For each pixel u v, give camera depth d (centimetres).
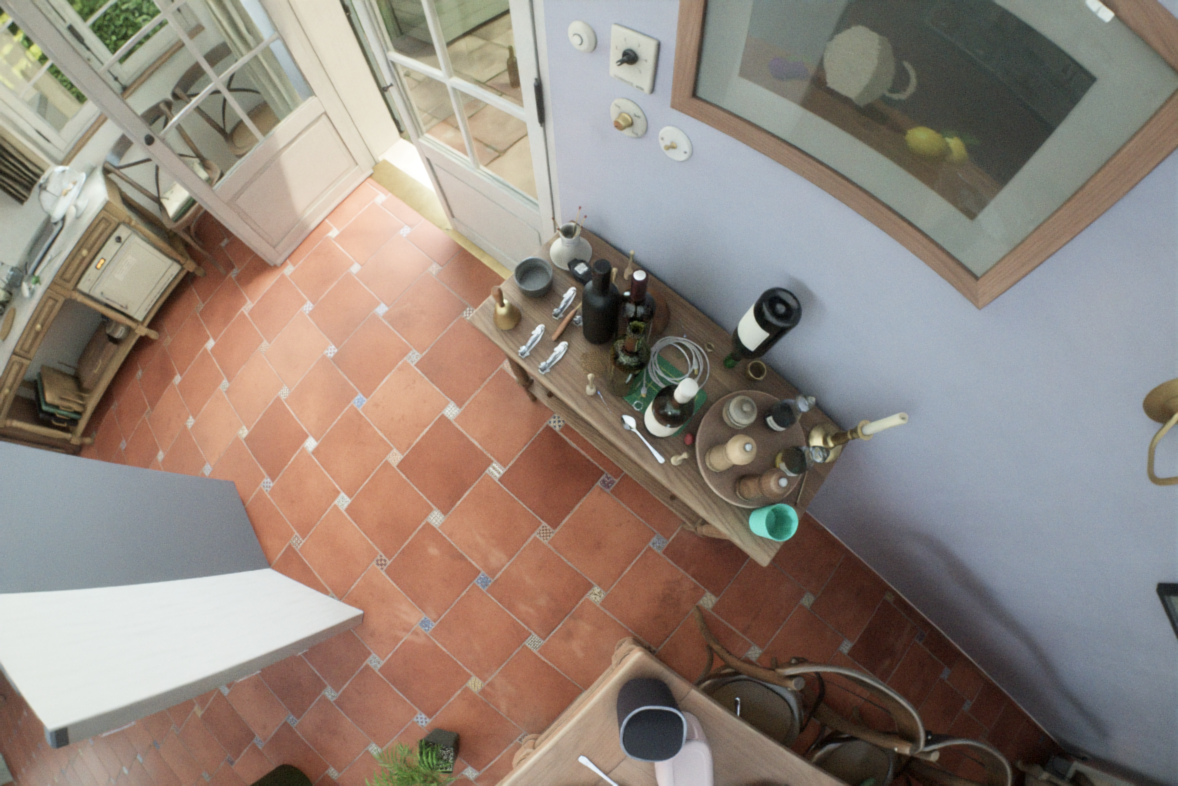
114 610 64.5
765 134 48.7
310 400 175.5
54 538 60.0
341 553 159.7
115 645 53.9
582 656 151.9
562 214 110.0
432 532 162.9
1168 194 14.9
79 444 164.4
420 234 196.2
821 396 92.3
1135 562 38.9
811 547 162.1
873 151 40.2
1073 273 29.5
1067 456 44.6
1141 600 39.8
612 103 63.6
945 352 54.9
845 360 76.4
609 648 152.8
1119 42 10.8
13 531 47.0
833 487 123.9
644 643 153.4
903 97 32.0
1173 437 25.4
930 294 49.9
